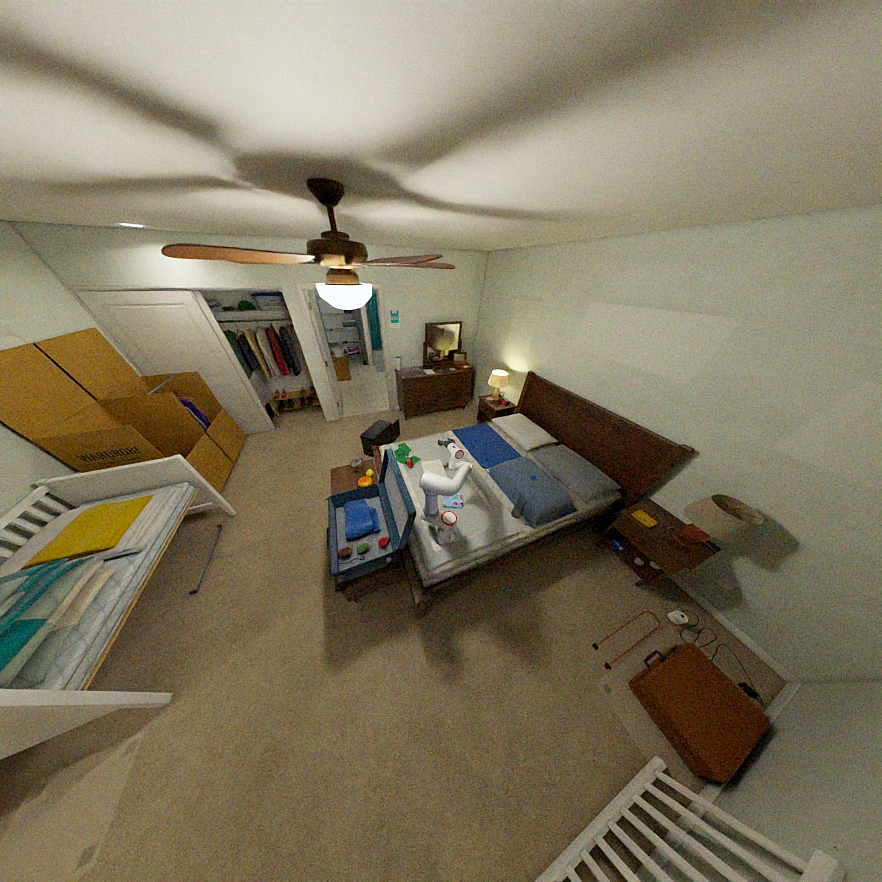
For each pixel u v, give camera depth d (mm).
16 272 1726
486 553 1593
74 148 639
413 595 1414
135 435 1782
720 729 1175
